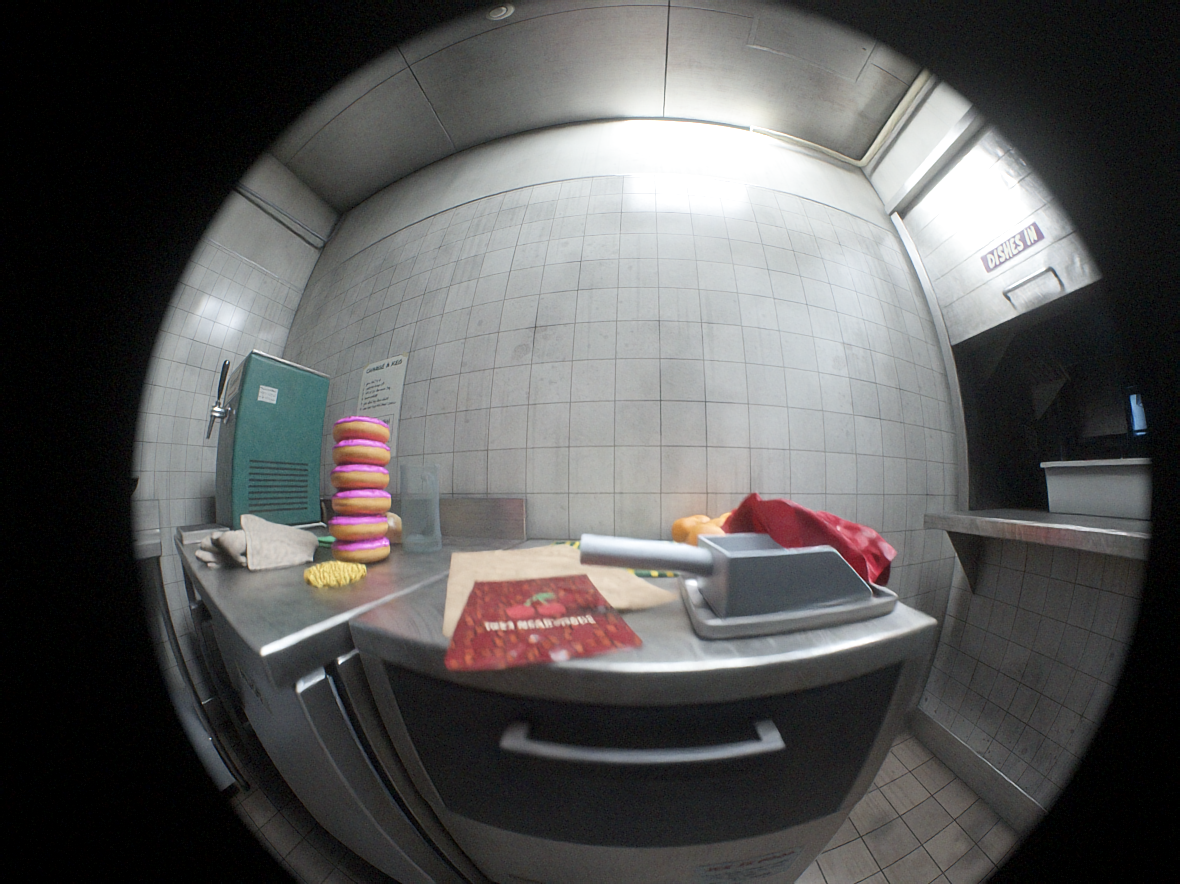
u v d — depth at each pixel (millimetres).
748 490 669
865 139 451
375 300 659
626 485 670
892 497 667
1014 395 653
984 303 390
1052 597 246
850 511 669
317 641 136
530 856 180
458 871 161
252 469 347
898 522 669
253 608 112
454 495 672
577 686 169
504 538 652
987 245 268
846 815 178
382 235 654
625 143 644
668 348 662
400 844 111
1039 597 296
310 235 508
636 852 179
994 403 656
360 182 506
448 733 173
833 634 189
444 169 644
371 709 174
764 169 644
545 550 517
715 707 172
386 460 375
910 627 171
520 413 667
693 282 657
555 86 409
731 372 663
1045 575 287
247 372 274
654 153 645
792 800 174
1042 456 656
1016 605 378
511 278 658
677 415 666
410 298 660
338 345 663
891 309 653
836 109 354
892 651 168
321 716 114
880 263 648
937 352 654
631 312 660
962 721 444
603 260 657
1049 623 236
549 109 536
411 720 174
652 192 649
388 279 657
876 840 298
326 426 670
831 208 644
